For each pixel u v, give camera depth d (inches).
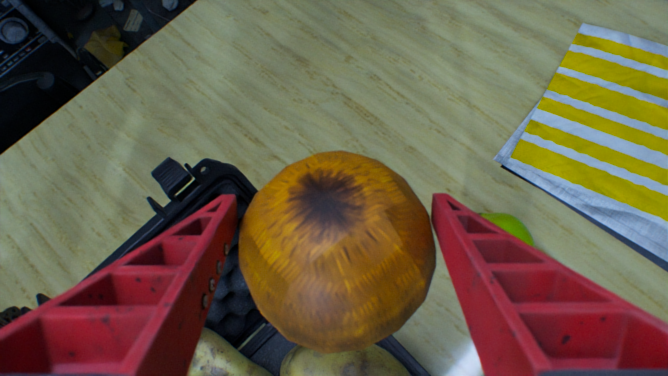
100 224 23.85
